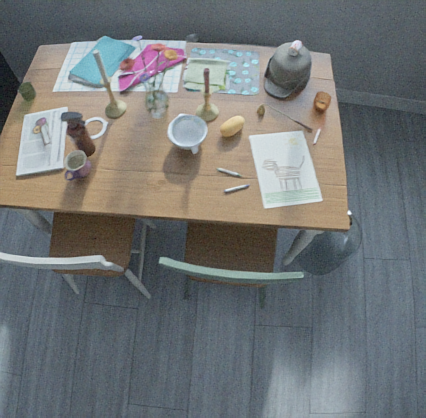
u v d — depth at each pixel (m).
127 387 1.666
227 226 1.517
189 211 1.218
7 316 1.783
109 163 1.288
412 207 2.046
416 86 2.103
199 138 1.308
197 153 1.304
